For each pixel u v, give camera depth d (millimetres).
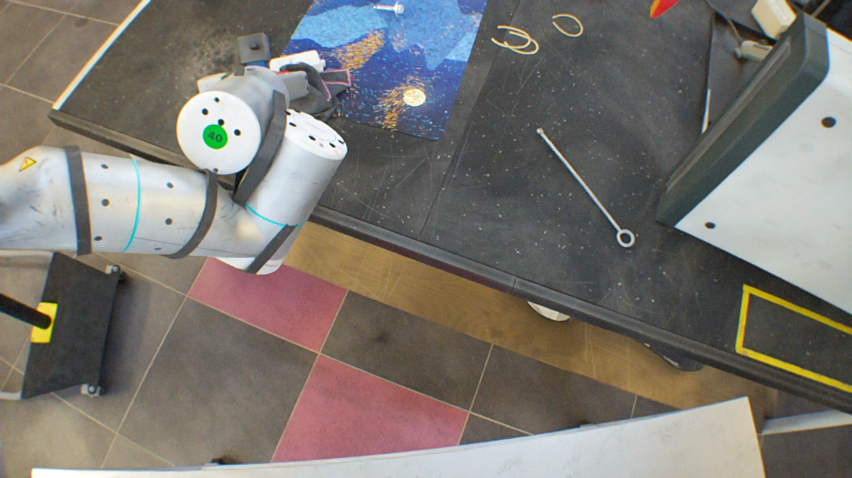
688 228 813
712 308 783
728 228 760
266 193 578
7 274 1543
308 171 570
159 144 872
